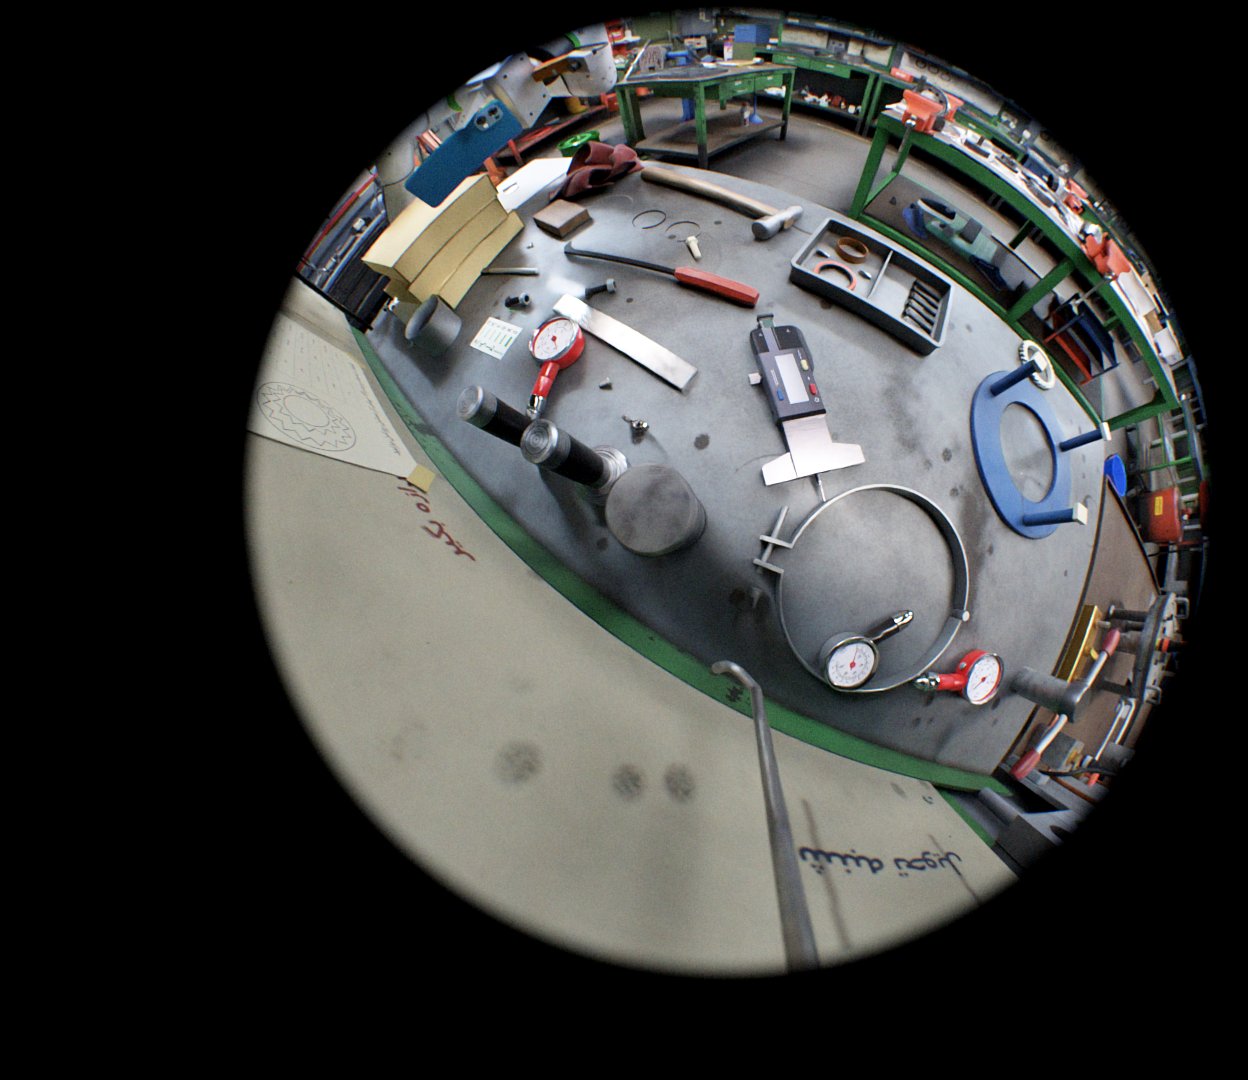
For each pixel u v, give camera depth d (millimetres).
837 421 307
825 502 290
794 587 283
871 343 322
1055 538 287
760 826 78
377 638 52
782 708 255
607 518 178
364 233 452
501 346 323
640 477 181
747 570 285
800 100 1609
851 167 1587
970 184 1703
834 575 284
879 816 101
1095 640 275
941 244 1175
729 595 282
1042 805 153
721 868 52
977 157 545
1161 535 760
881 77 925
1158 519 788
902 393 312
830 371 315
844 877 54
